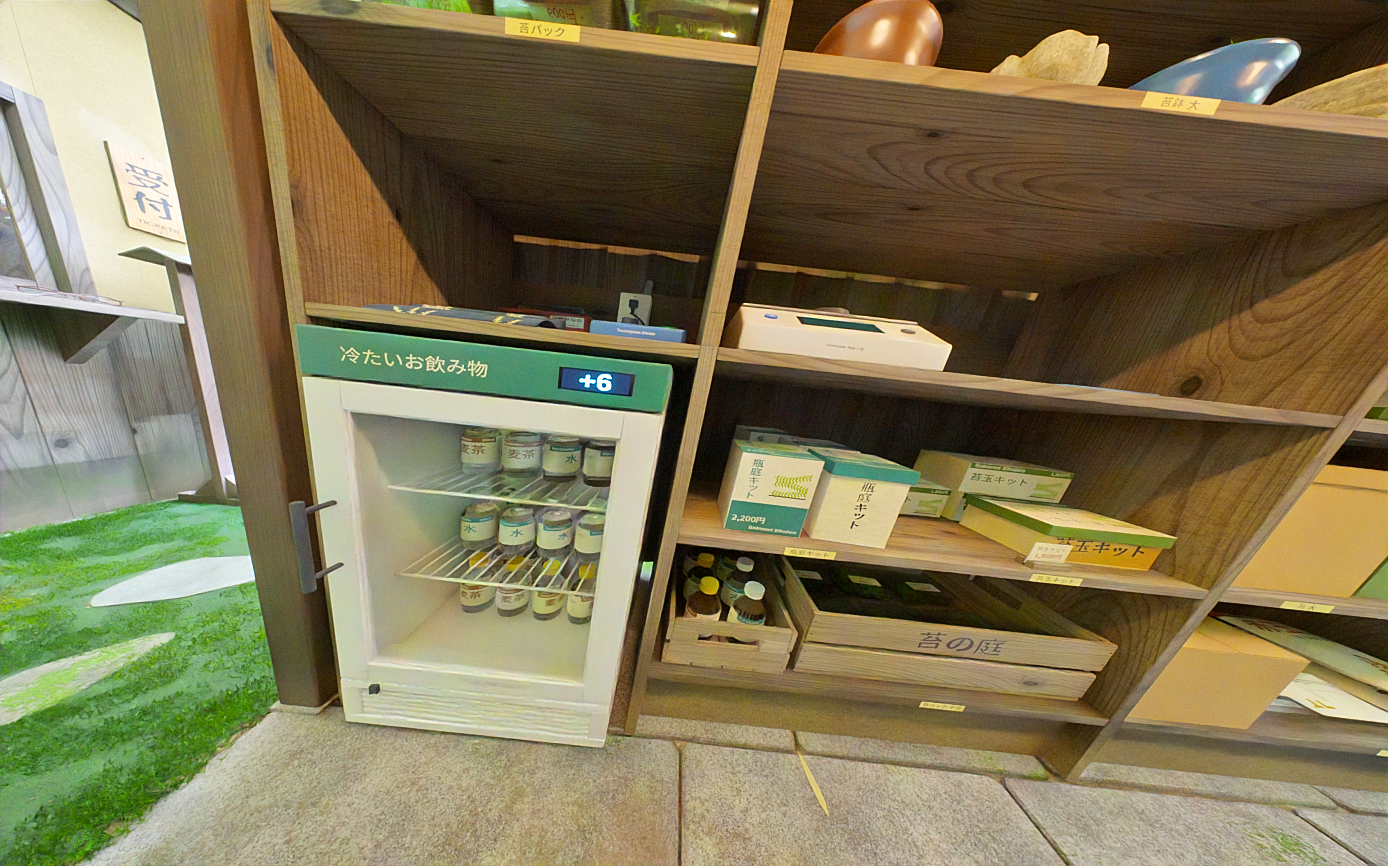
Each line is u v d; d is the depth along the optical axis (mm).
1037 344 726
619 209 581
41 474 908
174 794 415
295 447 424
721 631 507
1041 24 443
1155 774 575
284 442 411
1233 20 417
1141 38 447
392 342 346
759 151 321
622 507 392
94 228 916
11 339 833
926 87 306
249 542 443
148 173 979
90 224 909
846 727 575
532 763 490
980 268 654
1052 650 510
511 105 379
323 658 518
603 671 464
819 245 632
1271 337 434
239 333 367
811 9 455
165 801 407
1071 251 555
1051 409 610
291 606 470
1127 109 306
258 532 438
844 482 447
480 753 495
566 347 424
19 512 887
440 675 474
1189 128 317
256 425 396
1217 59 323
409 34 309
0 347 822
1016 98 307
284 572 454
